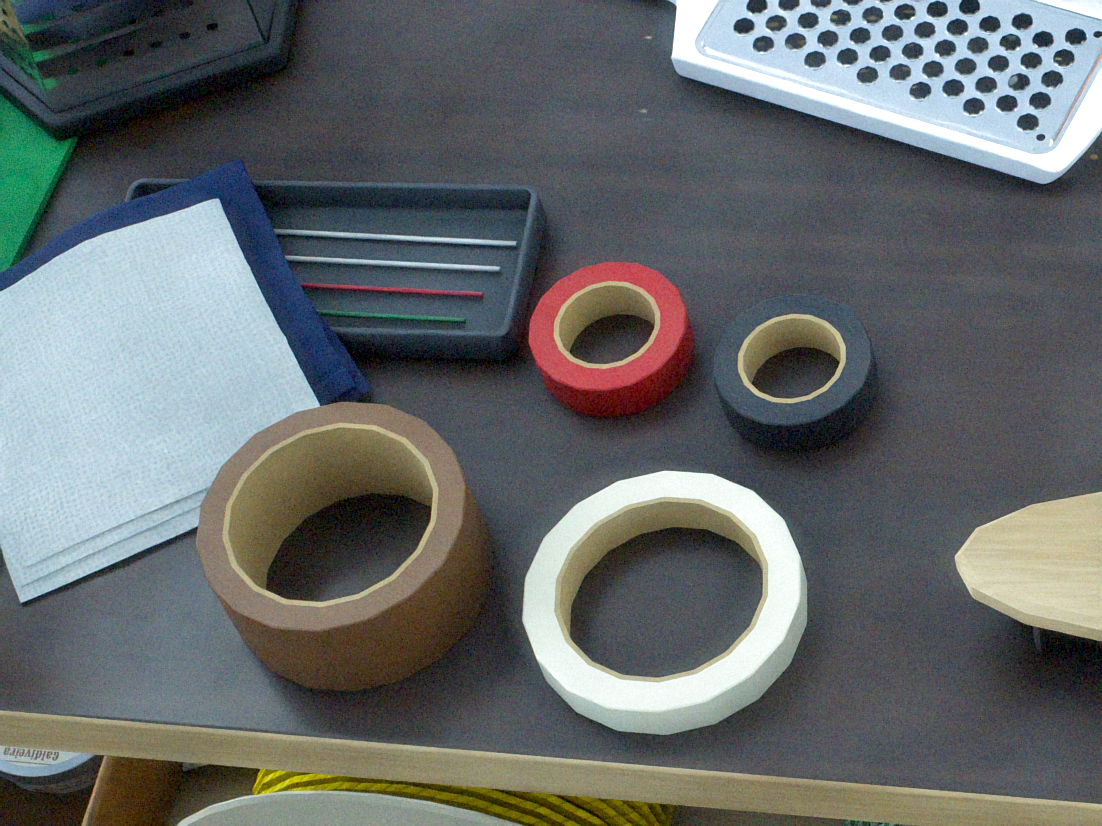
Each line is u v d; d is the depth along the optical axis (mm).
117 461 1183
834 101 1243
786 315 1184
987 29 1277
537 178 1253
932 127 1232
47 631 1157
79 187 1269
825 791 1104
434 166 1261
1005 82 1248
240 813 1557
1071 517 1097
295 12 1307
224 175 1234
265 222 1231
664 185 1246
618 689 1104
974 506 1155
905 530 1152
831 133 1254
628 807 1631
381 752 1126
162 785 1855
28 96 1273
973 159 1236
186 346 1193
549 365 1180
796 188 1240
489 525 1167
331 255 1237
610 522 1144
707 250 1227
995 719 1107
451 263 1230
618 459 1178
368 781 1577
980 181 1235
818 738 1109
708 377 1195
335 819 1548
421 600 1107
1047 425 1172
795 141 1253
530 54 1288
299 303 1197
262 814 1554
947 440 1171
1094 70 1249
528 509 1169
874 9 1287
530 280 1219
